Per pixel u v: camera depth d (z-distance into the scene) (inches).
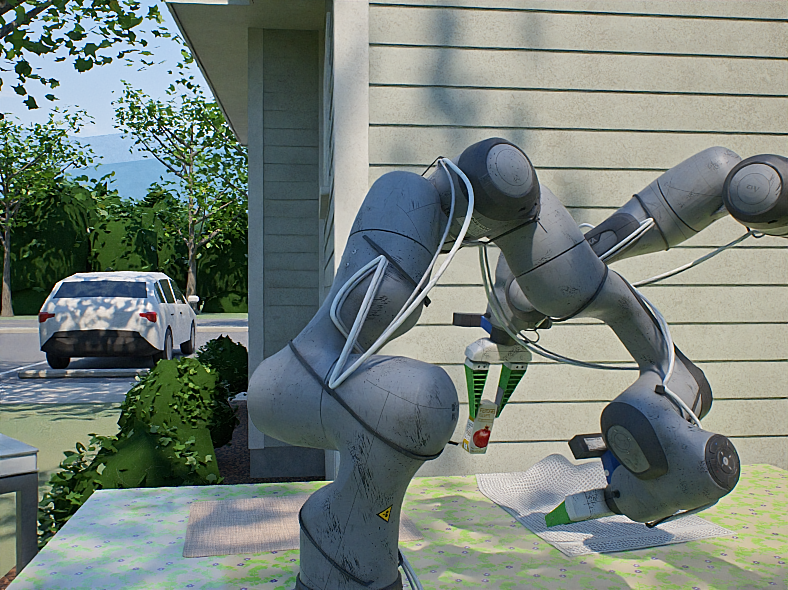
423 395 29.19
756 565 53.48
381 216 34.26
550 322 56.31
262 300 187.38
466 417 84.42
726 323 87.66
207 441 117.57
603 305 39.87
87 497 103.08
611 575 51.63
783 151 88.12
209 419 196.66
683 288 87.06
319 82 188.46
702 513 65.94
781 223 39.99
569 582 50.39
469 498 70.75
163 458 105.56
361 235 34.21
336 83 82.29
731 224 87.53
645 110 86.32
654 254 86.63
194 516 64.98
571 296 38.56
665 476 38.55
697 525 62.29
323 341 32.49
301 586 31.51
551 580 50.74
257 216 187.10
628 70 86.08
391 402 29.30
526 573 52.00
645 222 45.59
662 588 49.37
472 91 84.29
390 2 83.03
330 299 33.32
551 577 51.27
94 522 63.51
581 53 85.59
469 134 84.27
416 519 64.28
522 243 38.72
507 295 50.21
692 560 54.48
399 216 34.20
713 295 87.40
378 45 83.17
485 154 35.00
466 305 84.29
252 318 187.16
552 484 72.99
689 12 86.67
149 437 107.51
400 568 52.96
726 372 87.63
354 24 82.45
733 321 87.51
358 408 29.84
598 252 46.76
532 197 36.08
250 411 33.12
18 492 76.37
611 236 46.35
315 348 32.37
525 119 84.77
